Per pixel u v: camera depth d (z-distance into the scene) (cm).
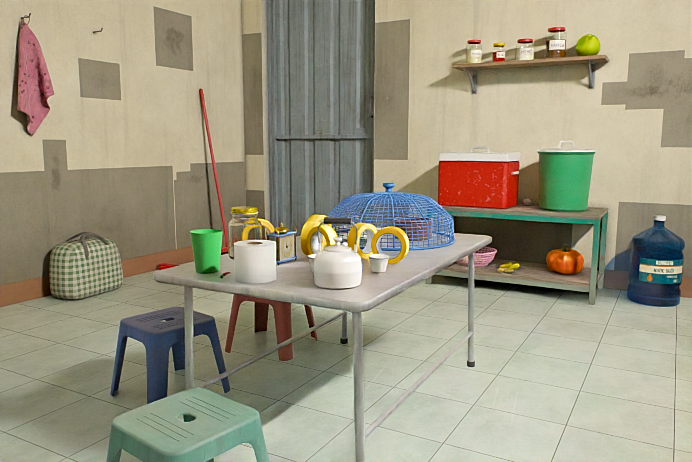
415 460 165.1
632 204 349.8
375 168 429.8
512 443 174.7
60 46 337.2
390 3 408.0
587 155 330.6
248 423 130.7
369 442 175.0
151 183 403.0
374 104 423.7
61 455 167.2
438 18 392.9
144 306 320.4
